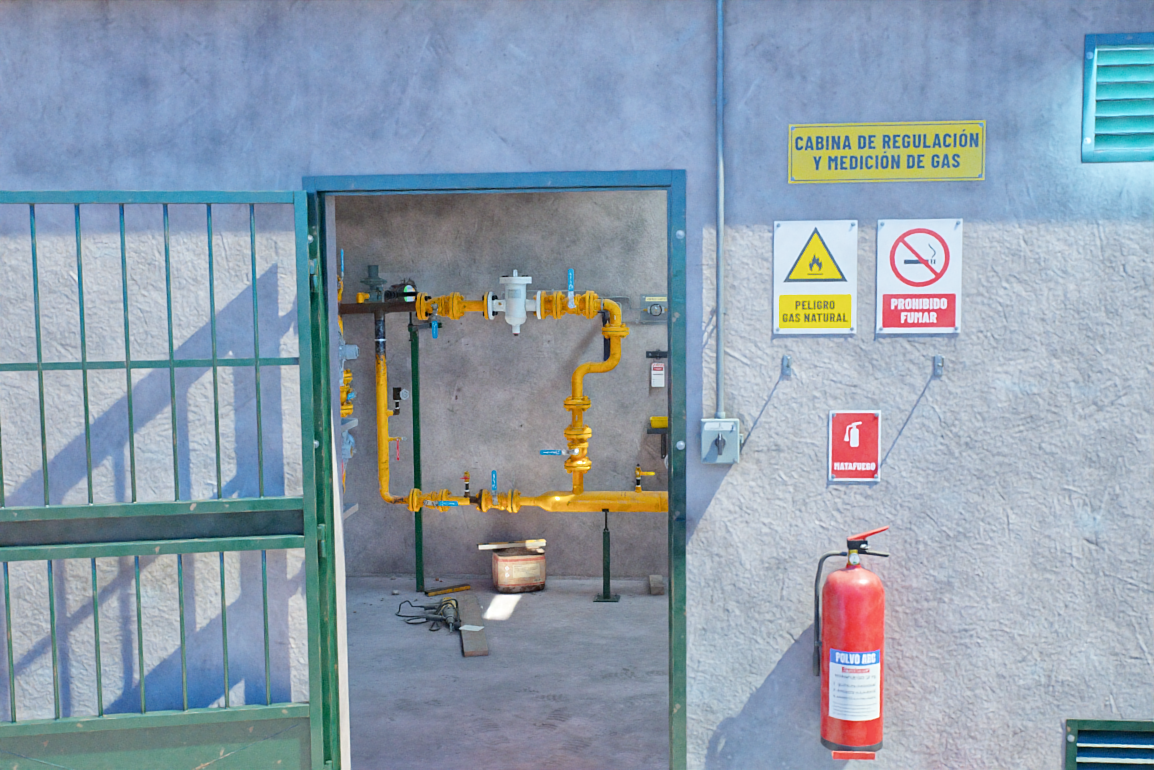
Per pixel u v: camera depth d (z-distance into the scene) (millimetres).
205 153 3780
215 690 3938
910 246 3610
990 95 3553
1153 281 3559
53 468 3919
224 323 3824
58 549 3659
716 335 3657
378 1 3689
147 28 3761
